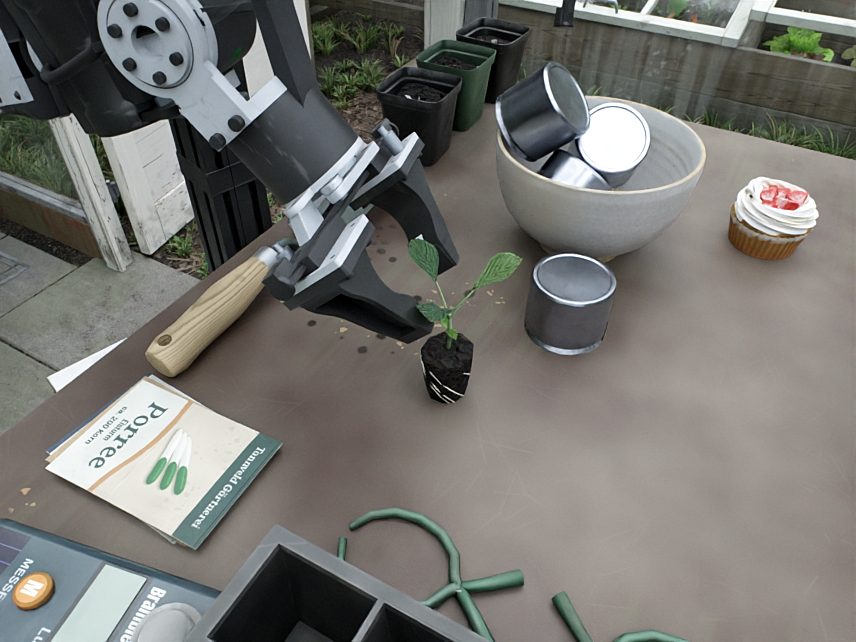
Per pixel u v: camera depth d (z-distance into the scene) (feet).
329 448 1.372
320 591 1.027
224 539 1.220
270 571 1.014
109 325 5.445
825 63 6.795
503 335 1.625
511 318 1.670
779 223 1.768
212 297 1.554
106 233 5.672
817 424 1.431
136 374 1.518
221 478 1.283
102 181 5.486
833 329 1.652
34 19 1.145
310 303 1.079
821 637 1.102
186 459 1.312
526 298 1.727
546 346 1.587
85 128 1.324
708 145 2.346
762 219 1.790
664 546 1.219
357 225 1.082
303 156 1.088
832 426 1.428
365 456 1.359
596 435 1.404
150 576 1.087
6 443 1.374
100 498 1.281
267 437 1.360
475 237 1.924
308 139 1.084
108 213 5.647
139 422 1.379
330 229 1.095
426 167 2.214
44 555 1.111
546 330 1.550
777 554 1.209
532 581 1.167
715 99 7.496
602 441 1.392
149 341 1.597
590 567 1.187
